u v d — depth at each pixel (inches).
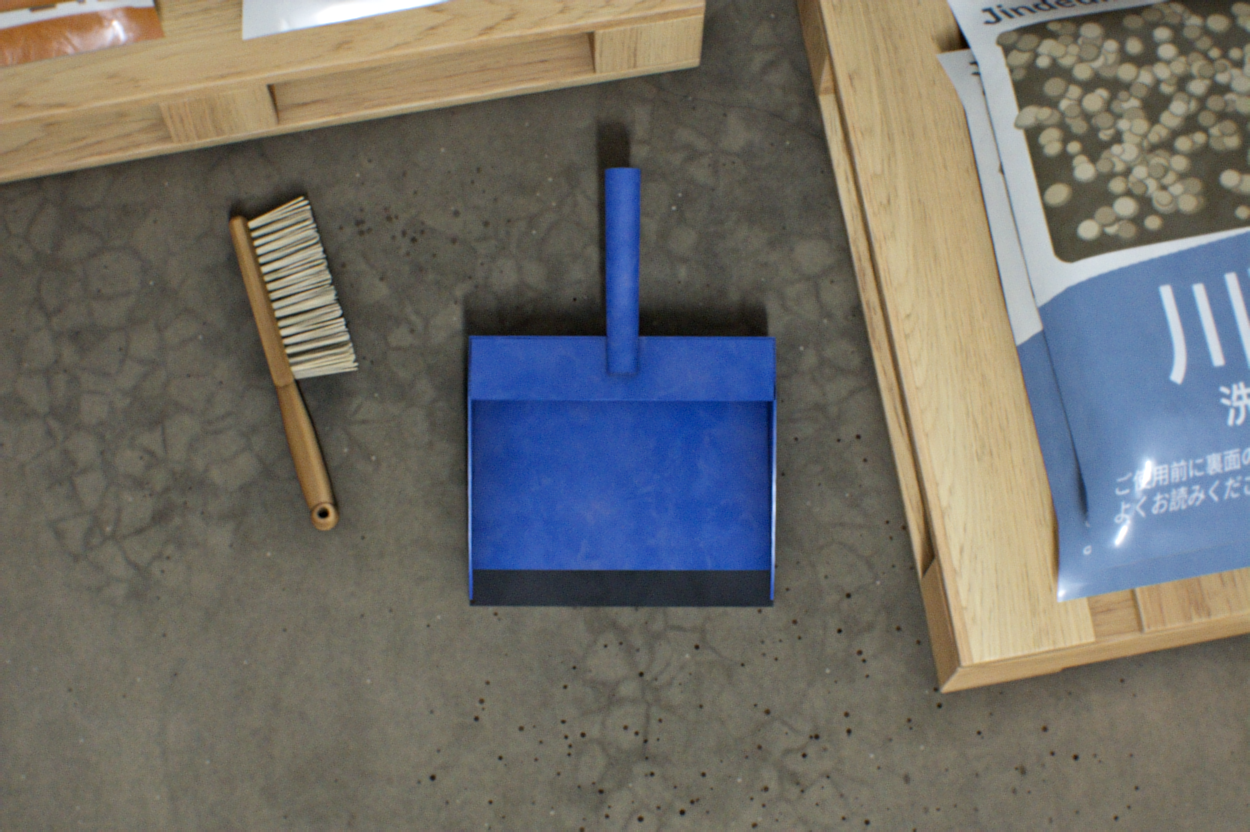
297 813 78.00
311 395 81.54
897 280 77.54
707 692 79.19
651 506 80.59
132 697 78.87
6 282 82.42
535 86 83.82
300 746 78.55
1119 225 70.20
